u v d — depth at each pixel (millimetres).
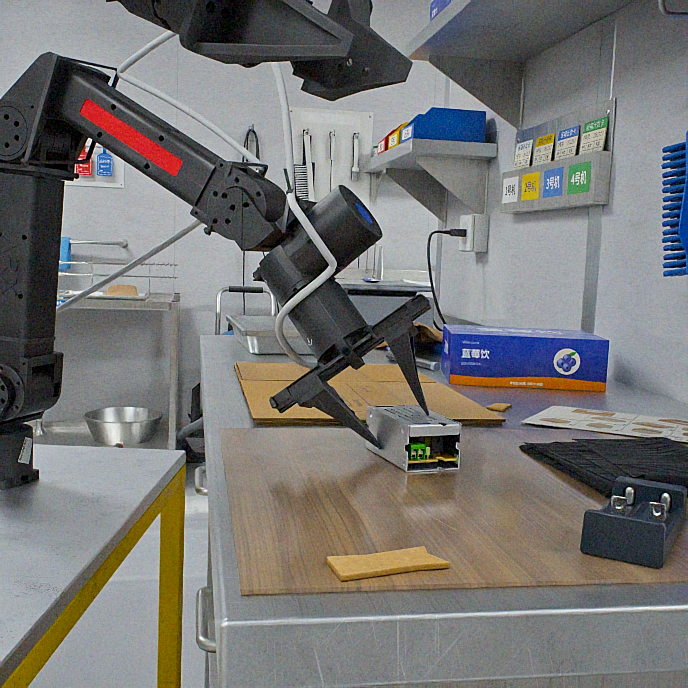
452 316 2211
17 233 866
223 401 1034
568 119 1548
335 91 478
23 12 3583
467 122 1932
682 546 563
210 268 3835
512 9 1398
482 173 1976
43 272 885
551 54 1638
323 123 3839
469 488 681
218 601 461
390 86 3882
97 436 3479
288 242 775
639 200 1303
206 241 3818
